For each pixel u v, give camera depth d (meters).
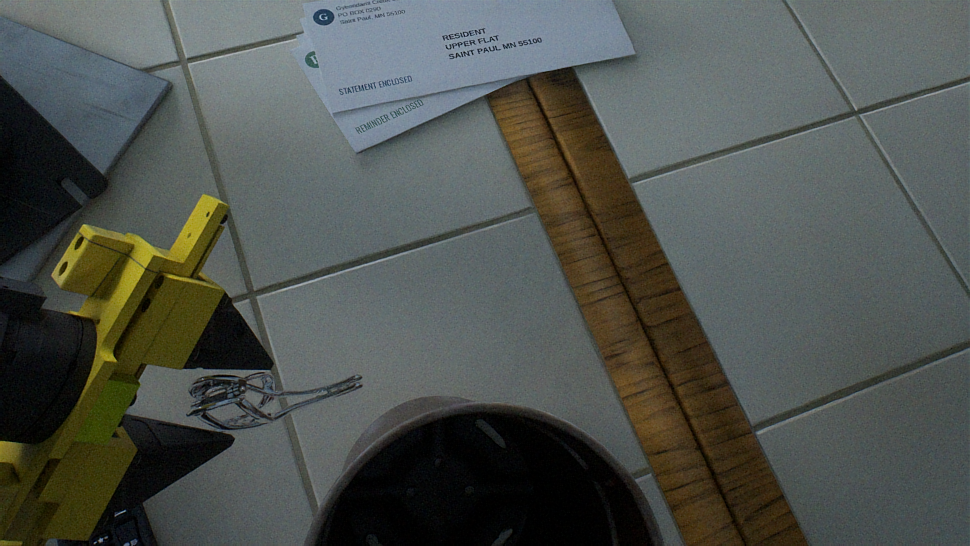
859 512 0.506
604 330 0.536
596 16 0.633
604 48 0.622
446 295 0.535
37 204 0.514
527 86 0.608
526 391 0.515
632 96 0.614
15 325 0.315
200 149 0.560
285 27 0.607
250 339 0.383
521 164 0.580
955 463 0.524
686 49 0.637
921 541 0.502
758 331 0.547
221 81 0.583
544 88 0.608
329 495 0.347
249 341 0.383
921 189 0.606
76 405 0.314
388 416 0.473
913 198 0.603
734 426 0.519
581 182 0.580
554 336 0.531
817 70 0.641
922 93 0.645
